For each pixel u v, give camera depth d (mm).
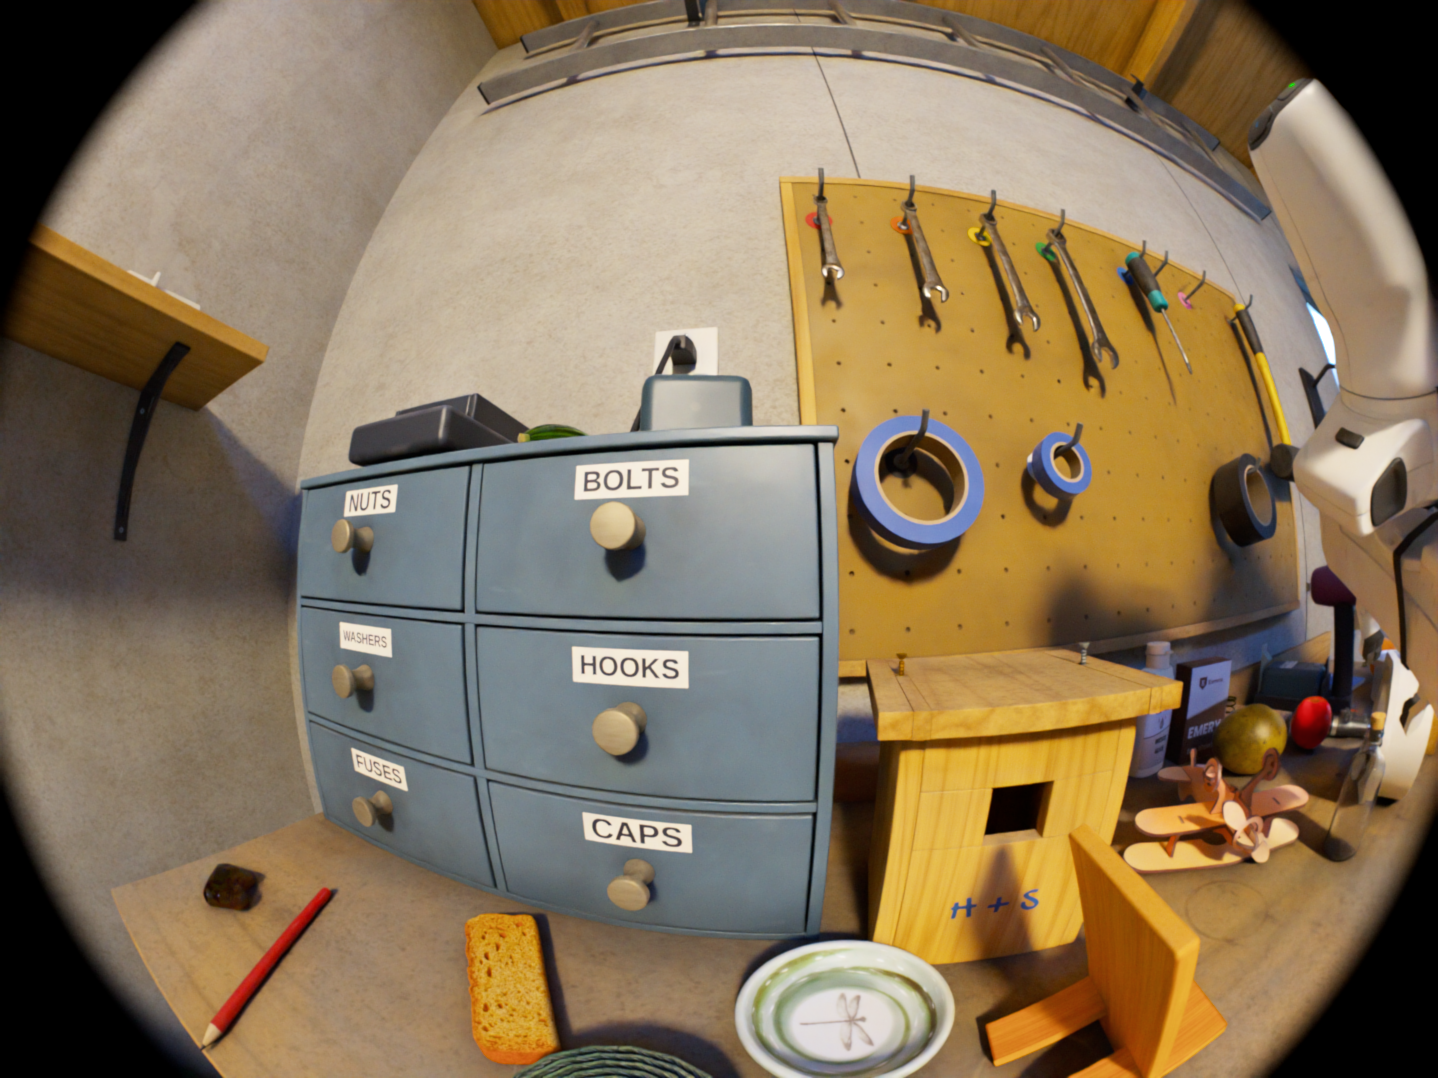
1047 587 364
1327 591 175
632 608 214
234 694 355
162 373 180
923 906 156
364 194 492
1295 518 302
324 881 155
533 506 225
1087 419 372
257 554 429
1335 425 52
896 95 470
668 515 216
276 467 462
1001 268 398
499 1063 78
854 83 480
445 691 221
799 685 202
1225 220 372
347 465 492
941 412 391
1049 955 123
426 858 213
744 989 132
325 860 176
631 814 204
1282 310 337
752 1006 124
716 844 198
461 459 230
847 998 129
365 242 547
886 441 369
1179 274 365
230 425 358
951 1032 96
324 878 158
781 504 211
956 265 403
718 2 494
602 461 223
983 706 147
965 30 413
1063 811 143
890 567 383
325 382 521
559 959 161
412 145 555
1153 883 135
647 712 208
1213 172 327
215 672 326
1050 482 327
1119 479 362
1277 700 235
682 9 514
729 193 468
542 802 209
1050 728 136
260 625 427
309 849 179
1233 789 130
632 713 201
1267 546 315
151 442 216
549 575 220
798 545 209
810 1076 78
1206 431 347
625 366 454
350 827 223
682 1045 109
